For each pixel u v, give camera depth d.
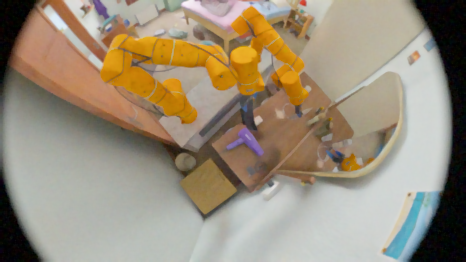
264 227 0.421
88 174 0.327
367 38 0.438
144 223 0.438
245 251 0.341
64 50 0.267
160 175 0.958
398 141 0.159
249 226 0.501
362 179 0.228
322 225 0.230
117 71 0.285
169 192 0.886
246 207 0.734
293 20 1.996
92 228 0.195
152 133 0.861
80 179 0.273
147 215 0.499
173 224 0.617
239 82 0.501
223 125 1.712
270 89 1.773
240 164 0.893
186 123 1.040
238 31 0.609
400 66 0.235
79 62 0.428
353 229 0.140
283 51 0.579
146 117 1.198
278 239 0.305
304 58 1.128
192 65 0.452
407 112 0.150
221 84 0.456
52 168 0.166
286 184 0.633
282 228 0.345
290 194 0.514
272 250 0.273
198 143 1.502
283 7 1.813
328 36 0.732
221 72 0.413
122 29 1.271
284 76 0.588
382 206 0.112
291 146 0.923
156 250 0.356
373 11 0.251
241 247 0.378
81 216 0.187
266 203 0.606
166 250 0.399
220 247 0.455
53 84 0.154
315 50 0.949
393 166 0.142
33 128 0.120
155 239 0.409
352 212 0.181
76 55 0.421
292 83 0.551
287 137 0.940
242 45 2.098
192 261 0.427
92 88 0.444
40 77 0.099
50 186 0.130
